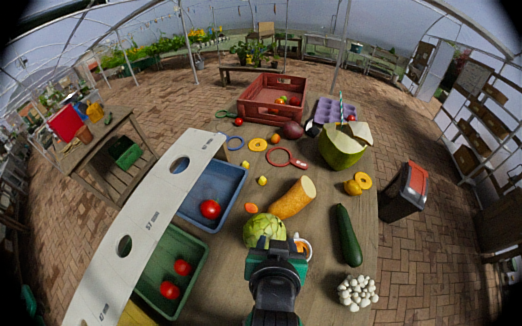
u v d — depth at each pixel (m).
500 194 0.611
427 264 0.781
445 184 1.318
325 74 3.571
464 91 1.352
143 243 0.233
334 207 0.446
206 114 2.263
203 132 0.453
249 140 0.645
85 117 1.007
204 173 0.533
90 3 0.557
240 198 0.473
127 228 0.248
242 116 0.708
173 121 2.187
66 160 0.610
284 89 0.934
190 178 0.343
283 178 0.521
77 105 0.909
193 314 0.246
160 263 0.322
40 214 0.864
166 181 0.335
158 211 0.283
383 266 0.882
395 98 2.982
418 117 2.461
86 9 0.590
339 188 0.490
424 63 2.545
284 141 0.640
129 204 0.287
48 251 0.616
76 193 1.242
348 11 1.343
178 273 0.283
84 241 0.876
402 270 0.818
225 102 2.489
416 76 3.005
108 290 0.151
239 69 2.534
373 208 0.432
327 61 4.655
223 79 2.787
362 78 3.687
